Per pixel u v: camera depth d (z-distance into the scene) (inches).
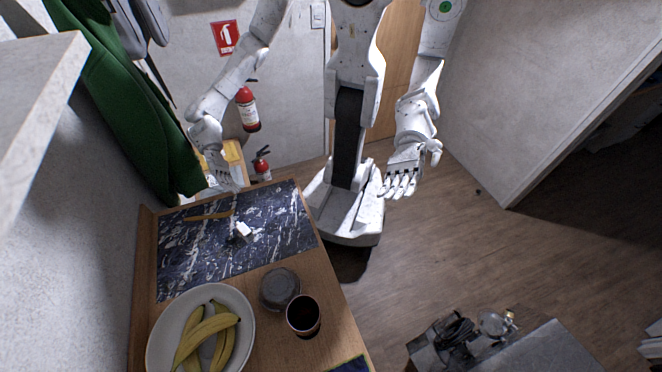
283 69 61.98
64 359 16.18
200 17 48.26
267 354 23.97
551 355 26.17
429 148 19.32
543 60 56.15
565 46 51.65
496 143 73.32
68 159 21.95
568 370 25.22
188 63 53.36
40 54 11.51
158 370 21.26
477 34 69.12
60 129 22.01
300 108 72.27
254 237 31.31
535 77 58.69
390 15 61.63
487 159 77.79
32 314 15.06
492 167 76.90
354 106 37.60
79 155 23.51
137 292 25.22
